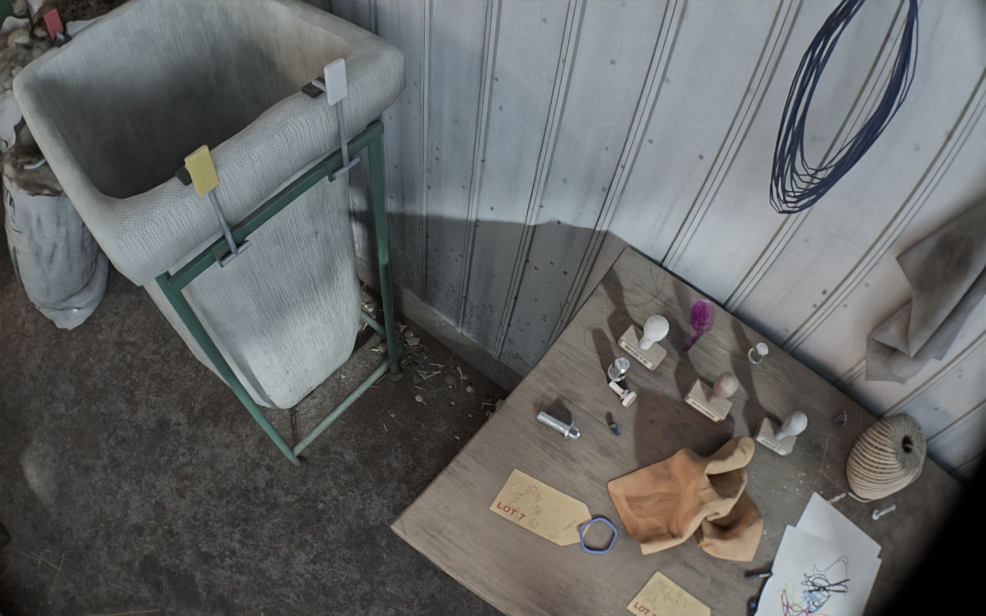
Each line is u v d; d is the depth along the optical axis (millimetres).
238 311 848
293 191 703
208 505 1203
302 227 859
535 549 504
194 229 587
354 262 1066
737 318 731
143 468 1247
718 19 507
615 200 776
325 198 883
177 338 1519
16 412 1290
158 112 1024
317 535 1178
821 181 478
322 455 1320
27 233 1214
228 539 1148
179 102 1055
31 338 1468
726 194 633
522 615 454
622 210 784
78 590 969
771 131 536
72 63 807
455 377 1471
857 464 487
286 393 1097
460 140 948
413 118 1001
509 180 923
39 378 1379
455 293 1301
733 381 544
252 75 1006
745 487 528
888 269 490
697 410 600
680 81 591
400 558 1148
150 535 1124
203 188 545
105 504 1159
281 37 867
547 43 697
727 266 695
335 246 976
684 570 470
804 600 409
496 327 1266
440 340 1539
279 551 1141
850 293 553
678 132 636
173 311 862
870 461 461
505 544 509
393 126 1060
